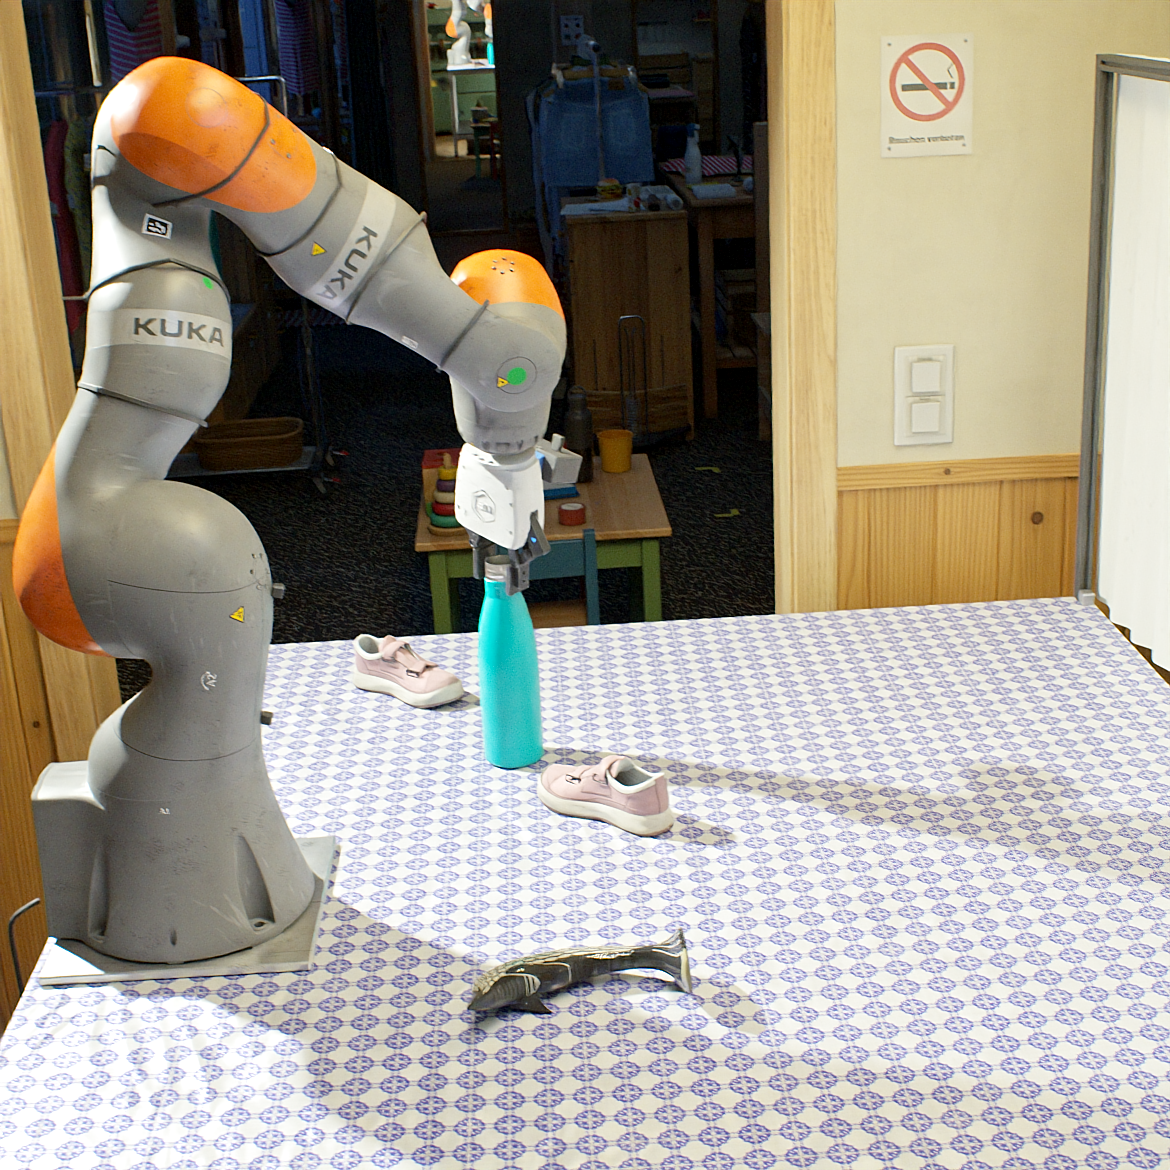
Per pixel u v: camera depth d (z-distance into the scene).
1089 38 2.404
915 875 1.788
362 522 6.122
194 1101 1.482
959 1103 1.428
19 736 2.666
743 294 7.581
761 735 2.131
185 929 1.673
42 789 1.711
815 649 2.387
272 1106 1.471
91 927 1.715
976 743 2.078
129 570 1.583
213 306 1.650
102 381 1.620
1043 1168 1.345
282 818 1.770
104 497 1.613
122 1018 1.608
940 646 2.374
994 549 2.645
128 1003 1.632
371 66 9.073
